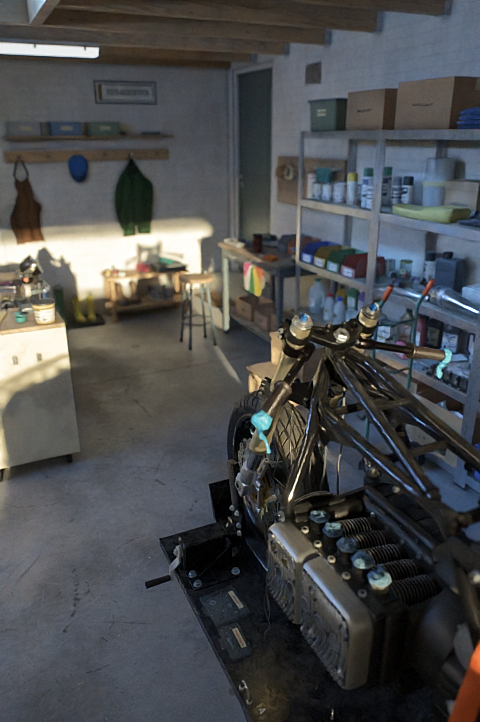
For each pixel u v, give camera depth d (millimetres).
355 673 1197
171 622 2266
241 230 6282
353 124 3543
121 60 5346
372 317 1500
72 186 5591
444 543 1306
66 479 3211
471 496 3038
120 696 1969
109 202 5788
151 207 5928
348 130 3600
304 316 1417
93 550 2661
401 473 1177
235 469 1997
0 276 4330
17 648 2155
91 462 3376
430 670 1162
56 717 1899
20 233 5489
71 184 5581
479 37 3087
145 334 5531
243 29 3969
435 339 3584
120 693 1979
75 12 3516
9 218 5448
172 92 5697
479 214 2861
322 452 1864
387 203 3730
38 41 3962
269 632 1746
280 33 4086
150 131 5730
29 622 2270
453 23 3226
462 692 1019
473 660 1014
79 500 3026
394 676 1247
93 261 5913
